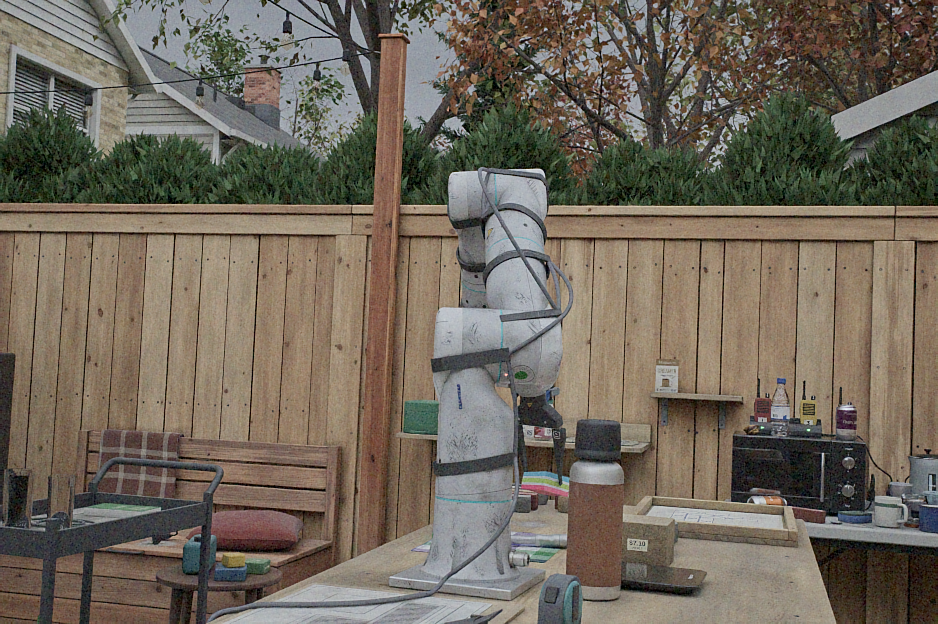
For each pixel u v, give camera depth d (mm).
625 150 5637
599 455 1660
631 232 4352
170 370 4867
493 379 1736
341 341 4646
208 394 4813
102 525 2717
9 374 4708
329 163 5889
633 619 1537
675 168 5501
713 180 5575
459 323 1713
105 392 4947
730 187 5280
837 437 3791
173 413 4851
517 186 1994
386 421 4510
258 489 4653
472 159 5604
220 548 4192
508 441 1722
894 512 3498
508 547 1720
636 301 4347
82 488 4855
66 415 4991
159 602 4145
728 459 4218
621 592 1722
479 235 2066
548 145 5664
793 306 4191
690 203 5359
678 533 2336
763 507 2716
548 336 1714
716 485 4225
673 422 4280
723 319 4254
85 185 6368
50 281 5057
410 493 4544
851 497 3709
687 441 4262
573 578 1428
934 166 5094
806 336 4171
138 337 4920
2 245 5134
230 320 4807
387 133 4539
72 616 4238
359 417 4623
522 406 2428
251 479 4664
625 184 5488
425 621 1437
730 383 4233
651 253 4343
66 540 2593
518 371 1720
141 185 6072
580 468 1668
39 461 5014
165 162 6158
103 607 4205
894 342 4072
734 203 5269
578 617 1433
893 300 4082
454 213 2017
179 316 4872
